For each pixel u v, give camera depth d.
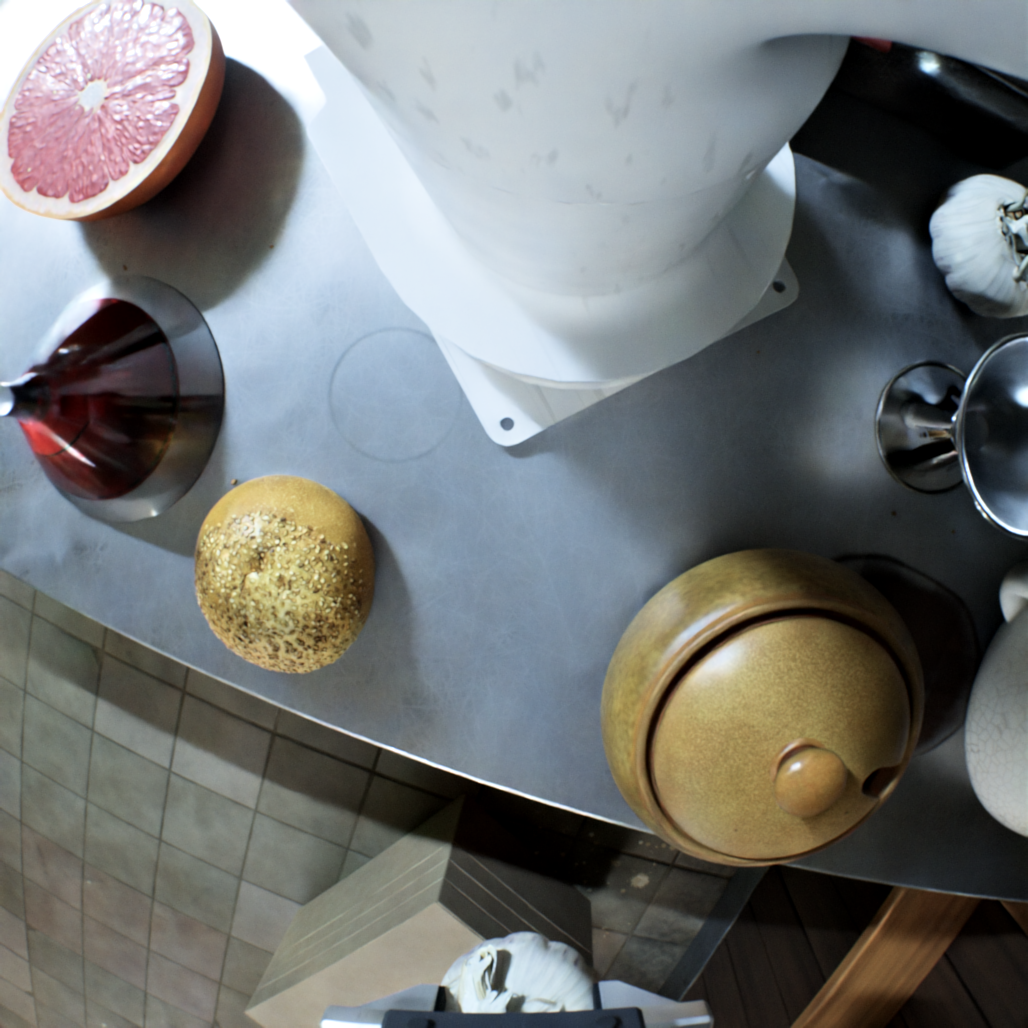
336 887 1.350
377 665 0.294
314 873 1.373
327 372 0.280
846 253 0.262
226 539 0.257
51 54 0.226
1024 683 0.226
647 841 1.318
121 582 0.297
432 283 0.200
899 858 0.293
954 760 0.285
